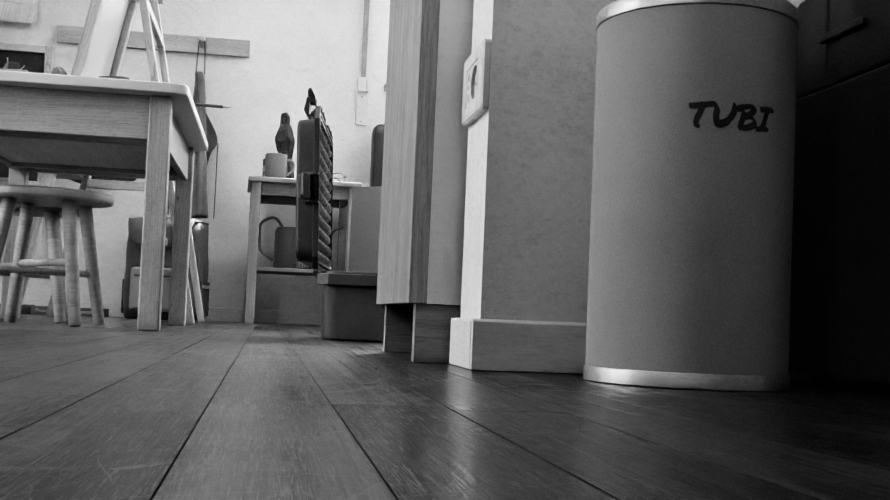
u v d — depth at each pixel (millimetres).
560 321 1173
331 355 1391
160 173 2285
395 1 1595
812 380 1135
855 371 1021
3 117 2248
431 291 1289
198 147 3020
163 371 910
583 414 654
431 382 910
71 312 2340
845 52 1068
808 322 1114
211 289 4459
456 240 1296
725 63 971
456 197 1298
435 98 1297
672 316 966
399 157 1445
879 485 400
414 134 1303
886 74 994
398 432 512
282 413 584
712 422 637
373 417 581
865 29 1034
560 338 1162
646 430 571
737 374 962
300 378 893
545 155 1177
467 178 1276
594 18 1193
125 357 1118
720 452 484
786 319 1006
